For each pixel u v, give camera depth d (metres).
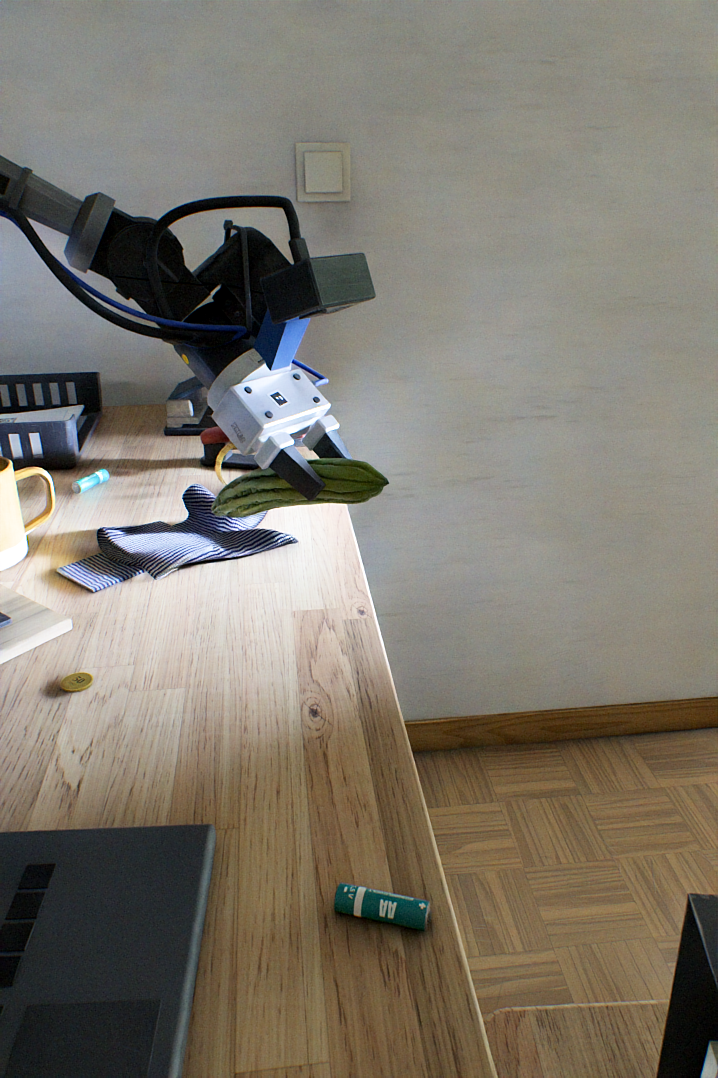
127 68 1.162
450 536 1.524
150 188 1.228
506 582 1.579
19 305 1.273
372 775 0.545
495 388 1.418
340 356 1.364
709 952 0.430
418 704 1.672
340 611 0.737
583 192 1.303
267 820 0.509
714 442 1.509
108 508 0.951
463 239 1.310
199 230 1.259
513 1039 0.685
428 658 1.629
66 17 1.129
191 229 1.257
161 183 1.227
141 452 1.125
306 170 1.229
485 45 1.202
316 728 0.589
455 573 1.558
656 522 1.564
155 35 1.149
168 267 0.599
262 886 0.463
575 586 1.601
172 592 0.770
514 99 1.236
